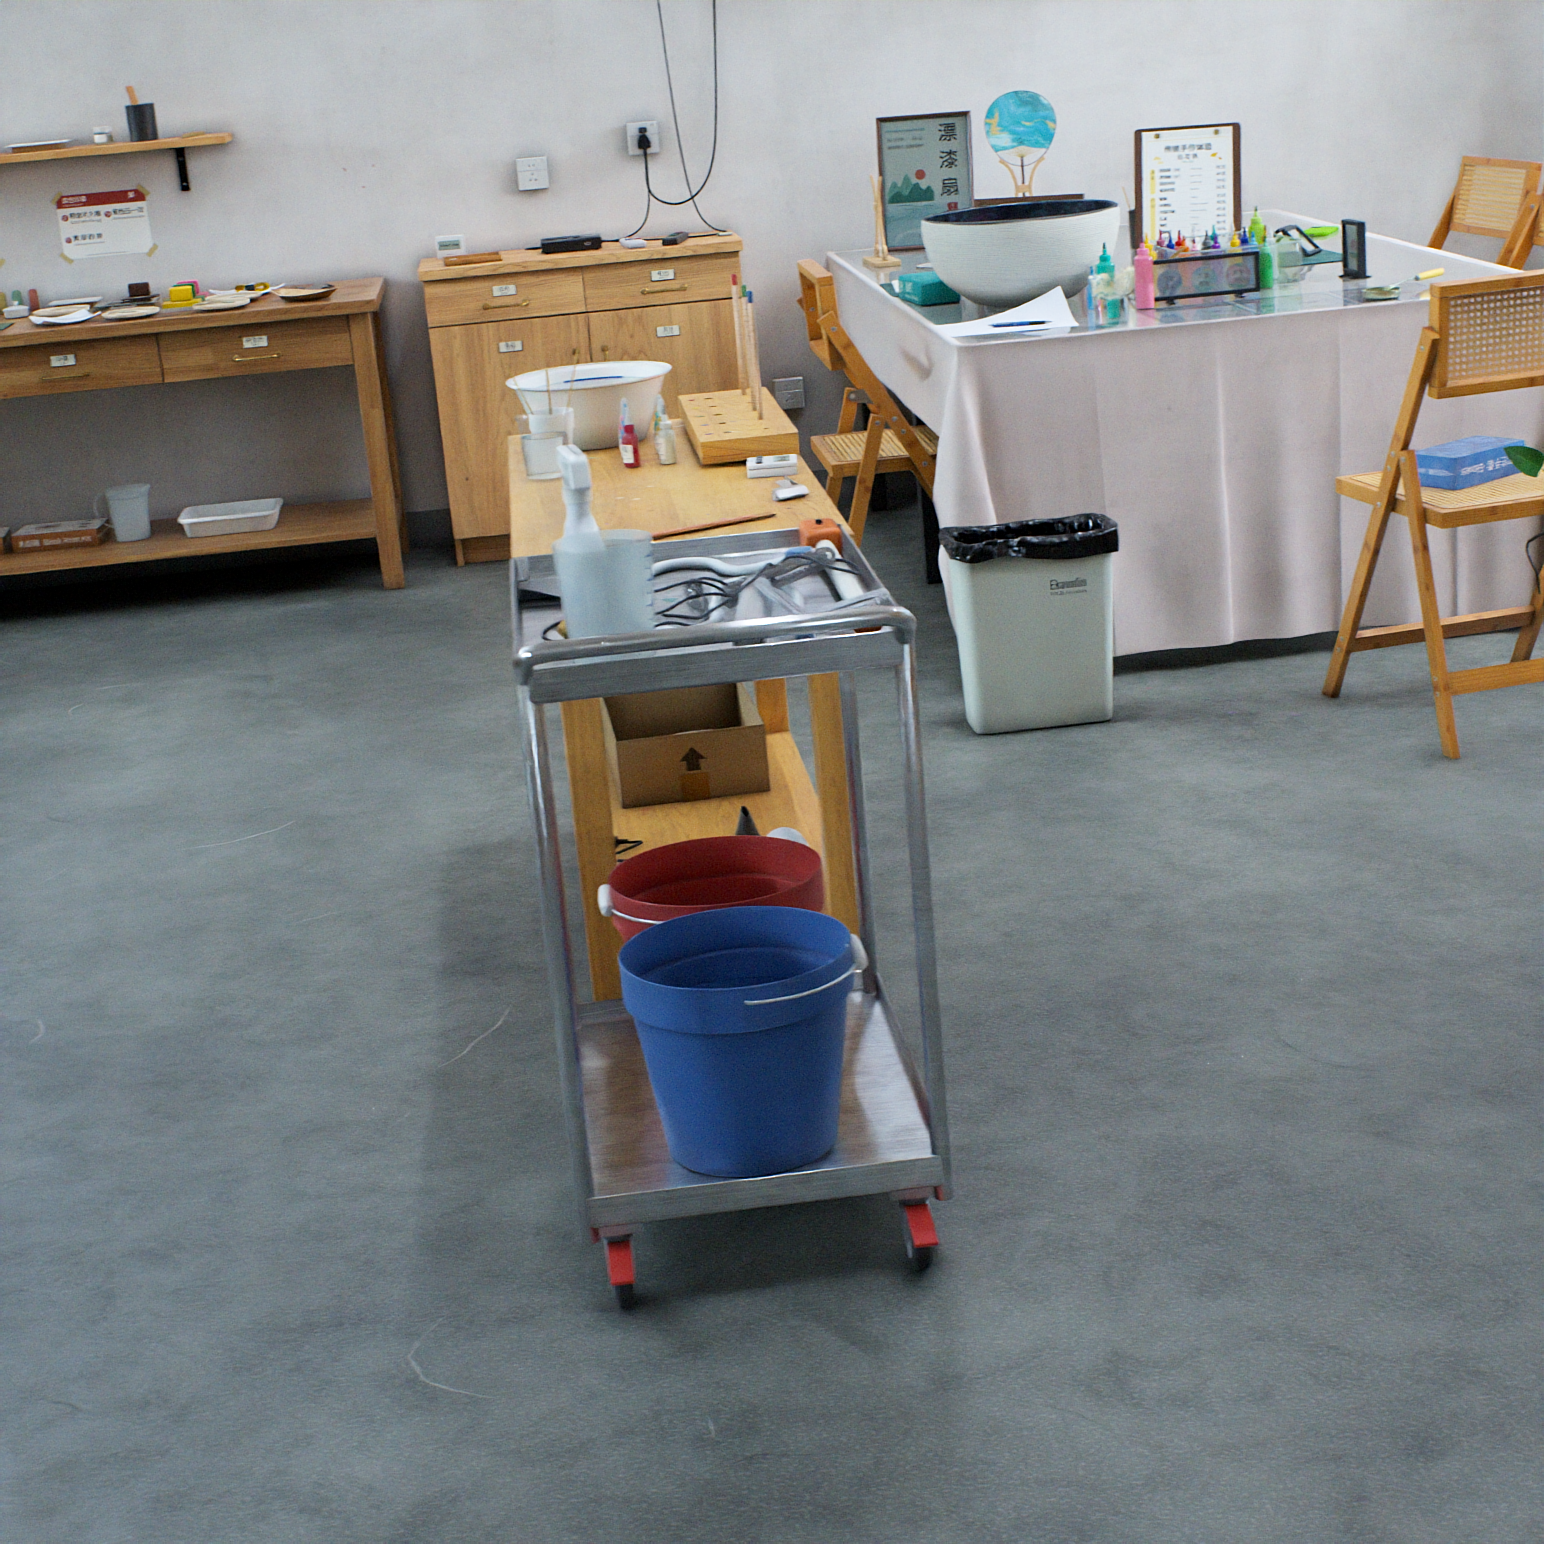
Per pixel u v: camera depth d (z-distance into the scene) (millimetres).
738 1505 2724
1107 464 5599
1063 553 5263
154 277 7518
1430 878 4349
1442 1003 3839
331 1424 2953
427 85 7449
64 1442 2965
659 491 4119
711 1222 3358
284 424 7671
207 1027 4172
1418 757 4992
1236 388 5589
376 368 7117
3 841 5258
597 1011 3707
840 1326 3069
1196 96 7681
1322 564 5719
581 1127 3070
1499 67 7749
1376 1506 2624
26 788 5623
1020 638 5327
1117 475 5609
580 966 4293
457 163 7517
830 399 7816
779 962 3344
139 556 7177
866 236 7694
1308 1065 3668
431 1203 3482
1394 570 5726
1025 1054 3790
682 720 4910
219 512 7519
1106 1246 3203
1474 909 4195
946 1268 3184
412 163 7504
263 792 5438
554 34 7447
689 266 7316
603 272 7296
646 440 4607
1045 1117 3577
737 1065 3116
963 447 5526
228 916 4690
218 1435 2951
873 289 6684
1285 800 4810
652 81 7510
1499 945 4038
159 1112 3857
